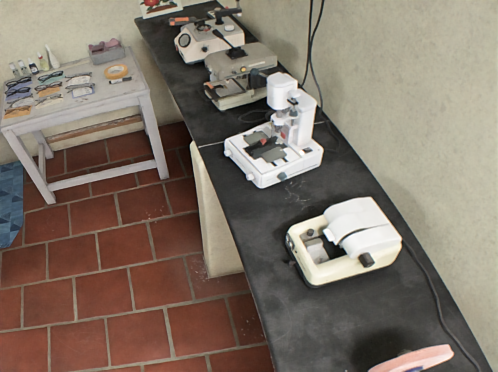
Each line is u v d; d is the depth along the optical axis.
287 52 1.196
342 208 0.755
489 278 0.556
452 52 0.510
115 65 1.848
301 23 1.016
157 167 2.135
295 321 0.787
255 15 1.339
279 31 1.191
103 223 2.157
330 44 0.905
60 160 2.581
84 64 1.993
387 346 0.679
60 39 1.965
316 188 0.952
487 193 0.526
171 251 1.913
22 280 2.115
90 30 1.918
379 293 0.745
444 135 0.599
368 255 0.690
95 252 2.063
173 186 2.143
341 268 0.736
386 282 0.751
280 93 0.838
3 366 1.851
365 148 0.912
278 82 0.821
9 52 2.028
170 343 1.651
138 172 2.290
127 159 2.386
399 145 0.756
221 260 1.636
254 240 0.935
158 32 1.684
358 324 0.728
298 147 0.967
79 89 1.838
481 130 0.504
